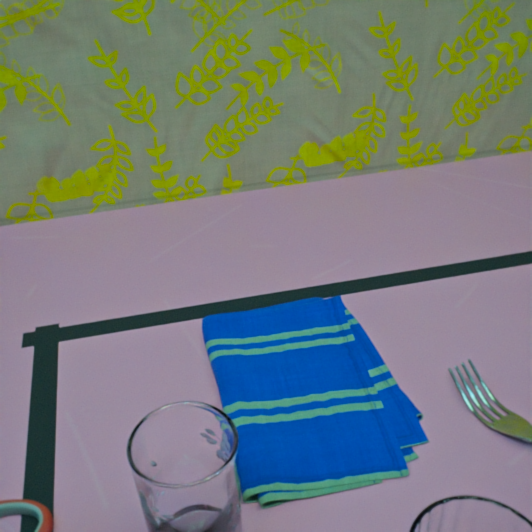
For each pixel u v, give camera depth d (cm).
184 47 69.2
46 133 70.9
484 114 81.6
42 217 76.1
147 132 73.3
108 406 52.1
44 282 66.2
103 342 58.4
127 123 72.2
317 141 78.5
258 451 46.1
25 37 65.2
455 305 60.8
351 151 80.3
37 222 75.9
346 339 56.2
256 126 75.8
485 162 84.0
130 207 77.8
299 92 74.7
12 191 73.6
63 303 63.3
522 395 51.4
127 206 77.7
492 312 59.8
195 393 52.9
